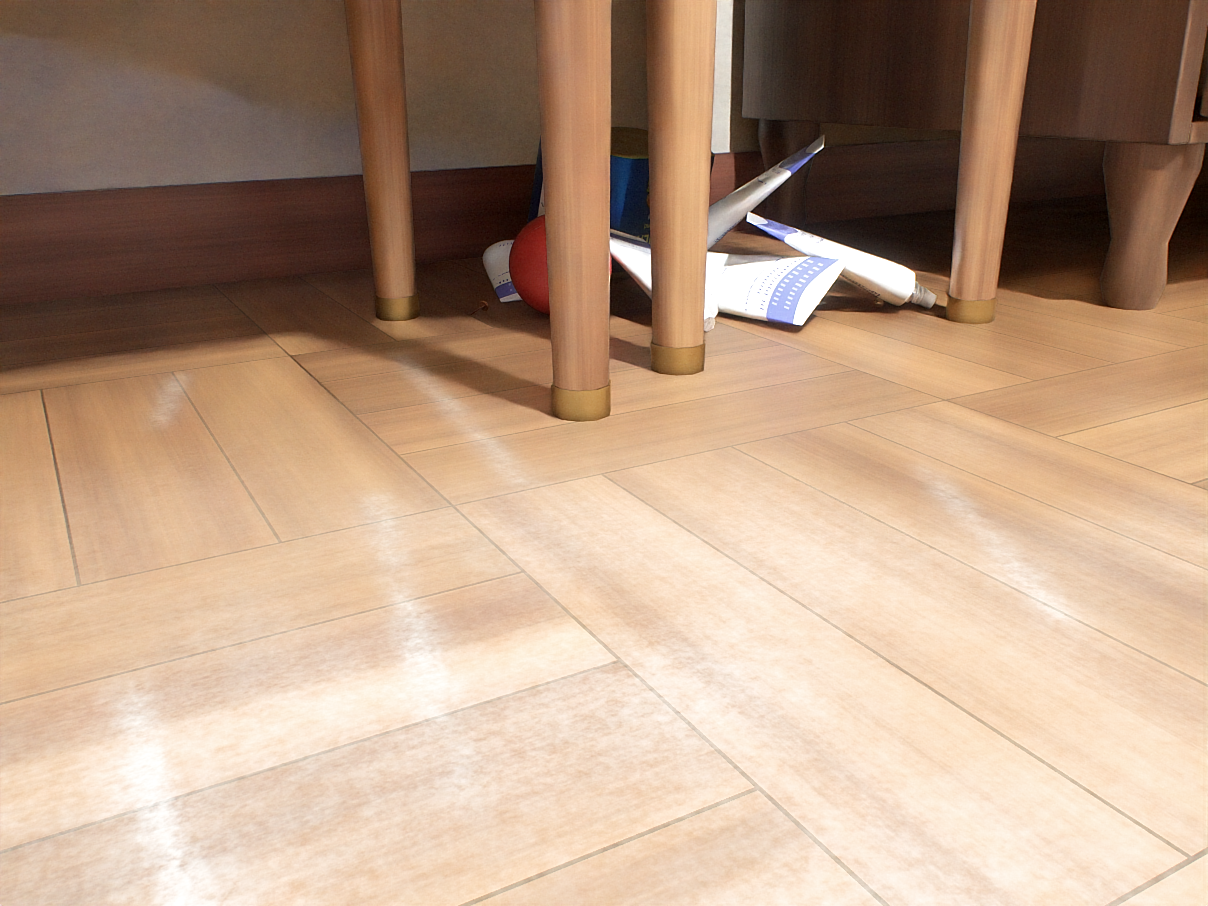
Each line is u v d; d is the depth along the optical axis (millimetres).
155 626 297
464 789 229
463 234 846
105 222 718
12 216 690
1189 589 312
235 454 428
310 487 394
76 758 241
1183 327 612
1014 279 750
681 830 216
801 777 232
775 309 618
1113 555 333
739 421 461
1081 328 612
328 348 587
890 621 296
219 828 218
